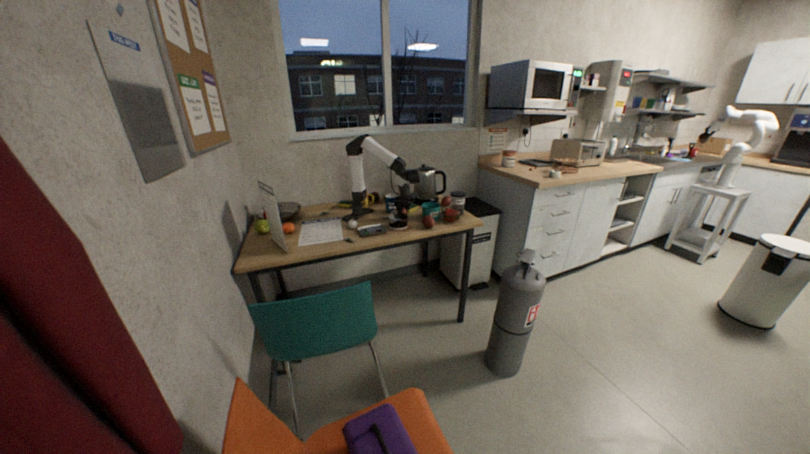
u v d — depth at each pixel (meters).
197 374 0.609
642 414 1.075
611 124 2.382
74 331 0.241
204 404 0.605
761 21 2.323
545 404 1.165
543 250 1.786
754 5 2.339
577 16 1.787
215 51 1.169
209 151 0.973
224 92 1.256
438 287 2.043
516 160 2.097
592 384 1.236
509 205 1.760
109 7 0.463
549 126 2.108
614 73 1.876
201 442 0.549
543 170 1.763
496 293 1.952
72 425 0.225
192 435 0.524
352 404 1.204
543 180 1.516
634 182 2.162
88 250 0.365
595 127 2.315
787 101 2.134
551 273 1.945
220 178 1.063
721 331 1.463
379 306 1.858
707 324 1.525
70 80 0.363
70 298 0.240
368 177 1.740
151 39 0.619
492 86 1.697
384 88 1.609
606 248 2.278
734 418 1.006
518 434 1.052
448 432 1.078
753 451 0.883
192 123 0.811
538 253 1.778
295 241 1.203
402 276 2.175
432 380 1.320
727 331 1.458
